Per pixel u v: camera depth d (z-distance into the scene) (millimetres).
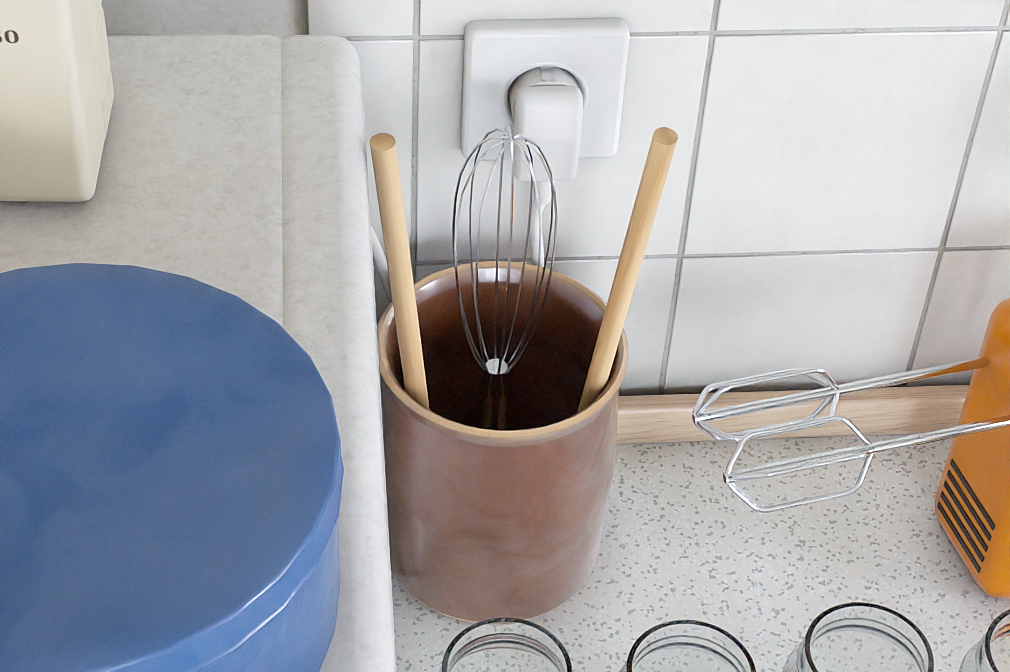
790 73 975
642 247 873
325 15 925
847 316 1101
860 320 1104
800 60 970
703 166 1013
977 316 1110
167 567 545
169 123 817
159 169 794
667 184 1020
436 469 946
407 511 981
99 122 778
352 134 821
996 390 988
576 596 1044
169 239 762
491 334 1035
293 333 726
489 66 941
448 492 952
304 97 834
